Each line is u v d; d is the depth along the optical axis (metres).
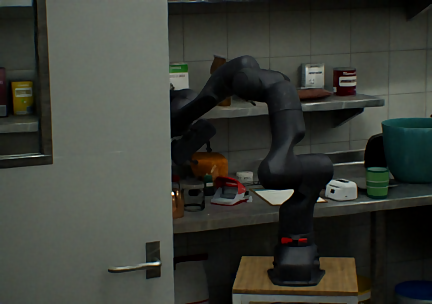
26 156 2.601
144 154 2.726
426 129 4.175
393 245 4.905
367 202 3.954
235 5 4.424
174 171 4.399
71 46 2.604
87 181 2.672
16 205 2.605
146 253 2.765
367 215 4.827
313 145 4.666
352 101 4.367
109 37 2.641
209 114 4.129
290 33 4.542
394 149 4.251
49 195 2.636
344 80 4.477
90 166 2.670
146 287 2.784
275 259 3.371
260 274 3.361
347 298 3.184
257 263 3.486
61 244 2.668
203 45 4.396
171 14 4.322
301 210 3.290
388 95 4.776
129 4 2.651
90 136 2.658
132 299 2.772
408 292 4.435
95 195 2.687
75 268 2.693
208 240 4.537
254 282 3.277
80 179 2.664
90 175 2.673
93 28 2.621
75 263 2.691
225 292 4.606
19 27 4.093
